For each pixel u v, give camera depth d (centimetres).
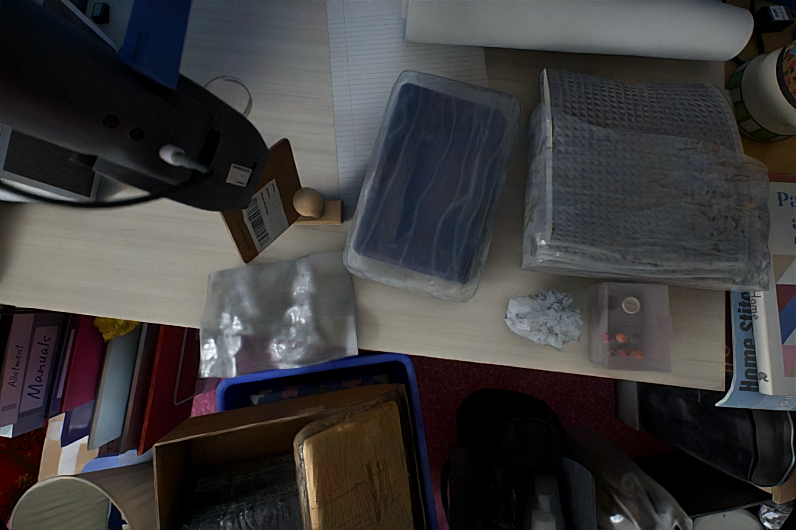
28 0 16.5
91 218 45.4
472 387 114.1
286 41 48.7
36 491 62.2
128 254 44.9
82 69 18.2
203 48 48.5
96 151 21.1
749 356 44.3
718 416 76.6
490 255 45.2
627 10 41.0
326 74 48.1
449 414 113.0
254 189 33.5
